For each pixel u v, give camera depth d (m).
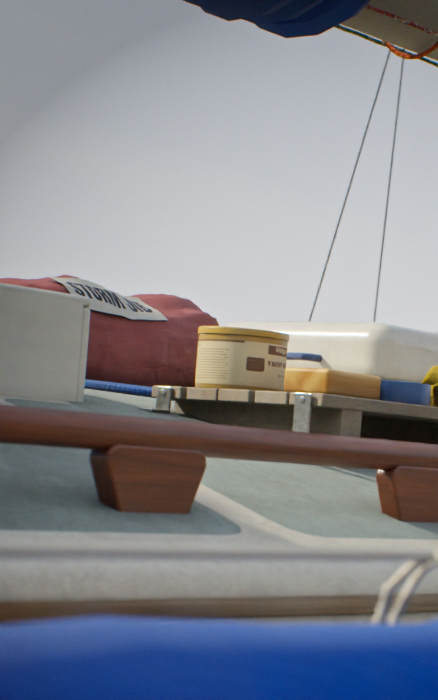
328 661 0.651
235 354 1.852
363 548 0.702
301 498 1.550
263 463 1.665
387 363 2.896
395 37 2.728
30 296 1.746
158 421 1.346
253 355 1.855
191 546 0.637
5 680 0.546
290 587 1.306
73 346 1.795
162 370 2.558
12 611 1.092
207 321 2.658
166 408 1.868
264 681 0.619
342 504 1.577
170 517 1.345
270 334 1.862
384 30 2.698
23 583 1.111
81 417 1.283
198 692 0.593
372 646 0.674
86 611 1.138
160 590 1.202
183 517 1.357
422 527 1.585
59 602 1.124
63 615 1.124
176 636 0.608
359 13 2.632
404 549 0.719
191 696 0.590
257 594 1.277
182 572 1.226
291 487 1.584
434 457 1.613
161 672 0.586
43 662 0.559
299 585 1.315
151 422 1.339
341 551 0.692
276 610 1.282
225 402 1.854
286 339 1.887
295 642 0.648
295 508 1.503
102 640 0.584
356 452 1.524
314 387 1.779
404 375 2.933
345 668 0.655
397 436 2.093
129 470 1.319
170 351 2.560
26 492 1.288
